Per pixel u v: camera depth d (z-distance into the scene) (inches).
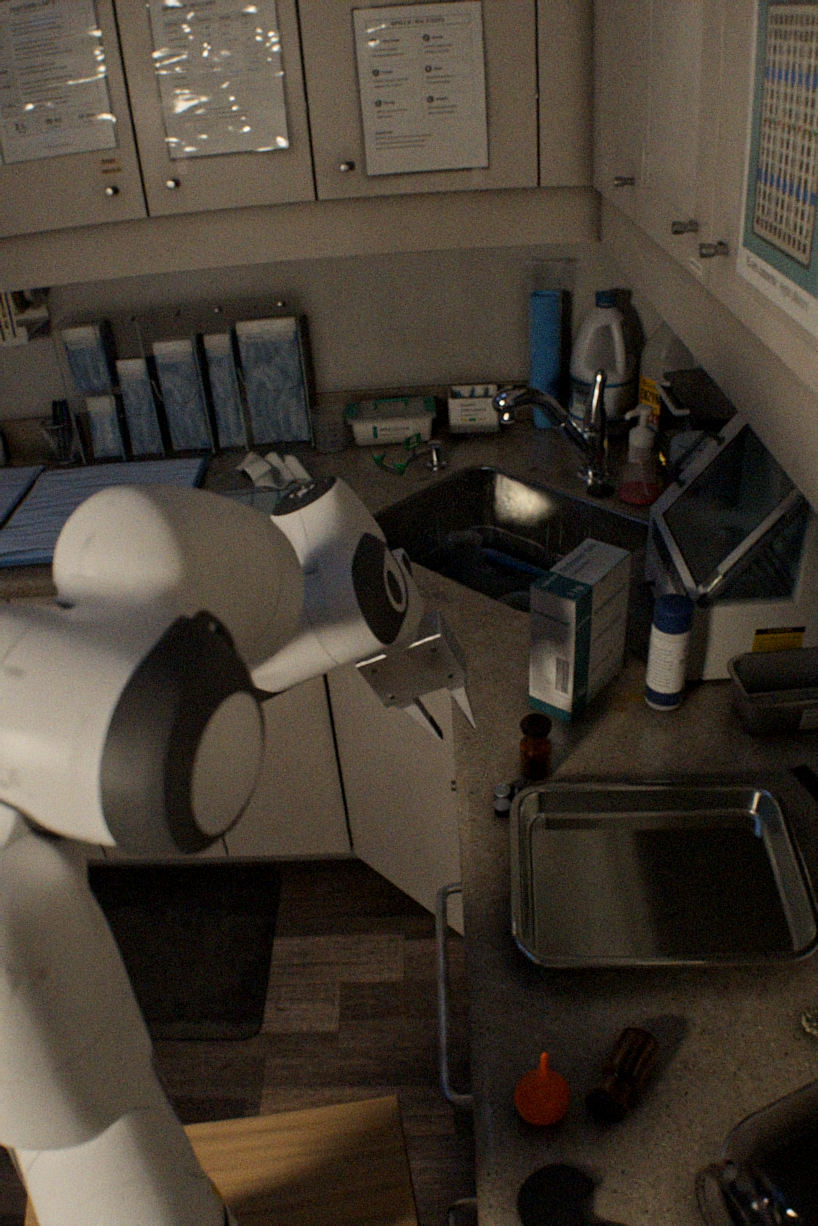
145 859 89.44
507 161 61.35
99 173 61.21
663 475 74.20
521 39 56.67
